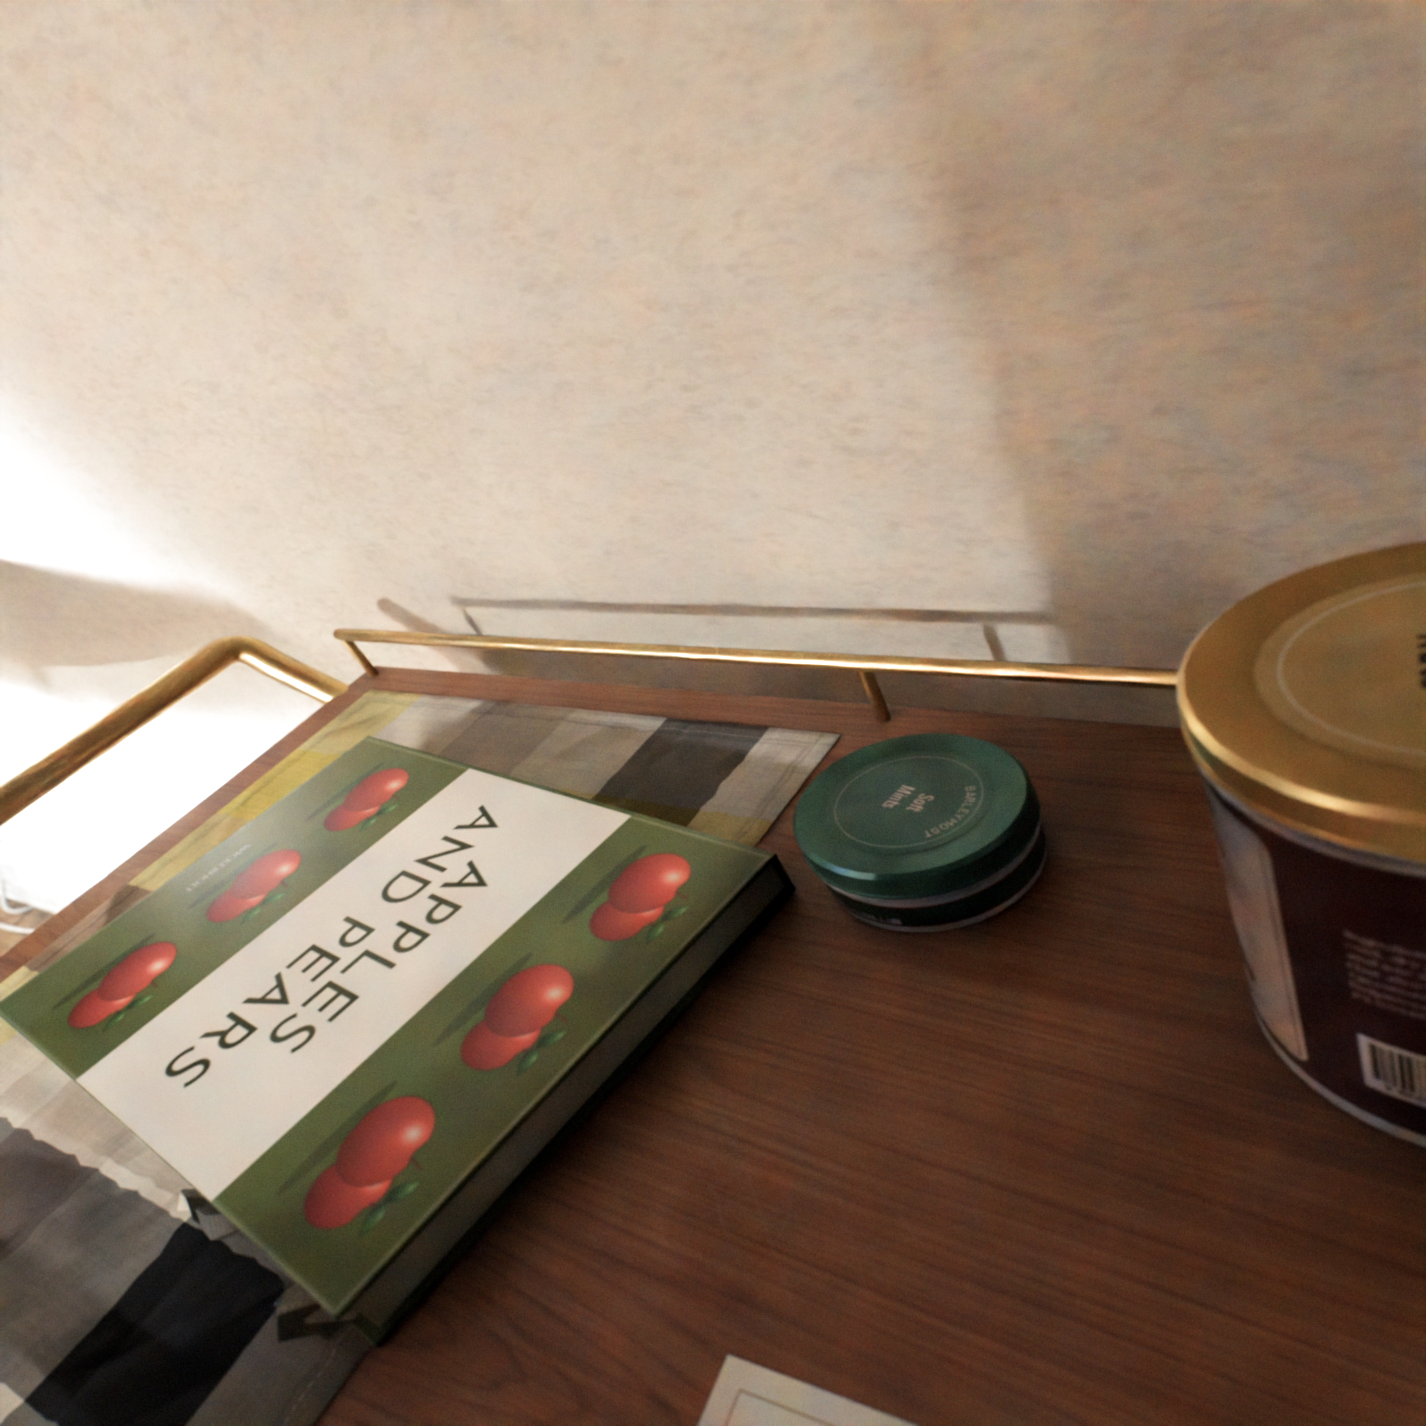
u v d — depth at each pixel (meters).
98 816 1.488
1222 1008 0.318
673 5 0.366
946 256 0.384
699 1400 0.278
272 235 0.528
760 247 0.413
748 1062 0.352
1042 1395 0.256
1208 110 0.320
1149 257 0.354
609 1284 0.308
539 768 0.527
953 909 0.361
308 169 0.488
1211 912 0.345
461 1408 0.295
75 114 0.530
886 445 0.452
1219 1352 0.253
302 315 0.559
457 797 0.488
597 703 0.561
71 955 0.481
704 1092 0.348
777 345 0.441
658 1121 0.345
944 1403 0.261
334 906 0.450
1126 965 0.339
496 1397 0.294
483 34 0.404
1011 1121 0.309
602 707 0.556
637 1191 0.328
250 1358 0.324
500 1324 0.309
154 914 0.487
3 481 0.857
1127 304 0.368
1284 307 0.348
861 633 0.542
